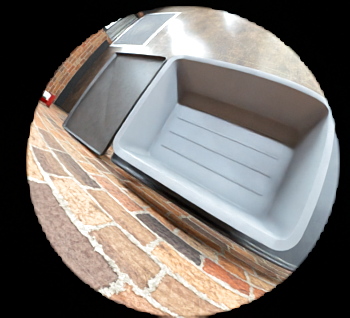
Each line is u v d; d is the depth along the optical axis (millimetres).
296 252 310
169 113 505
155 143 497
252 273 356
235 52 1559
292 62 1340
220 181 408
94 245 166
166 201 639
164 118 494
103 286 116
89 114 733
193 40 1794
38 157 264
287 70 1332
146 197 518
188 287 187
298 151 352
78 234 165
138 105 397
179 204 402
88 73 2264
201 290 193
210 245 415
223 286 231
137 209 368
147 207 426
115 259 166
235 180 397
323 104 271
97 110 722
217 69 378
